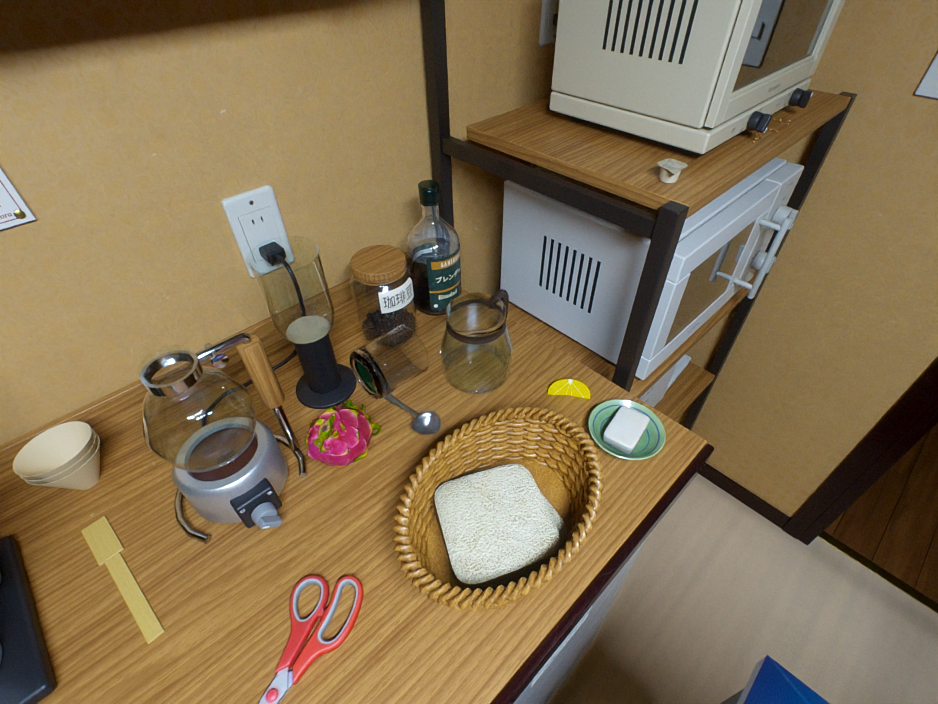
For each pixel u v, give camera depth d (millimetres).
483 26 765
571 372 737
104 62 477
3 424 572
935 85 780
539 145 687
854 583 1334
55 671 456
